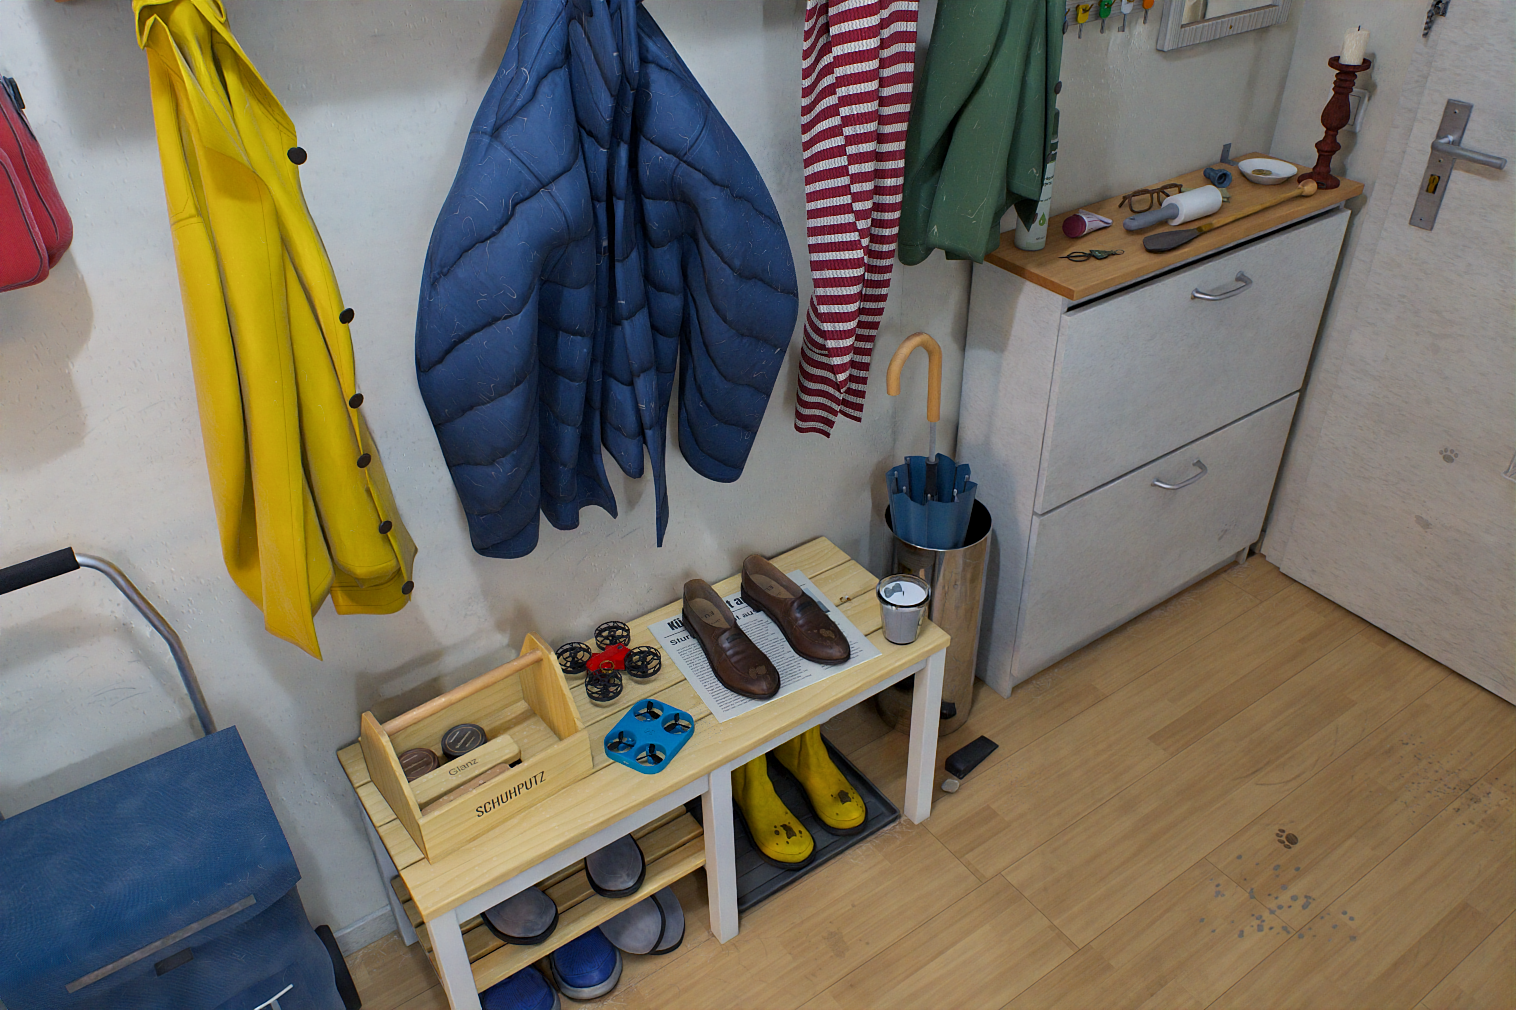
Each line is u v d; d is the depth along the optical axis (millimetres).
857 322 1815
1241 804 2195
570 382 1452
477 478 1452
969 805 2205
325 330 1216
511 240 1250
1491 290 2138
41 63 1152
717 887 1883
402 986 1917
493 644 1845
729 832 1825
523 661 1639
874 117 1532
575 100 1295
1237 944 1951
